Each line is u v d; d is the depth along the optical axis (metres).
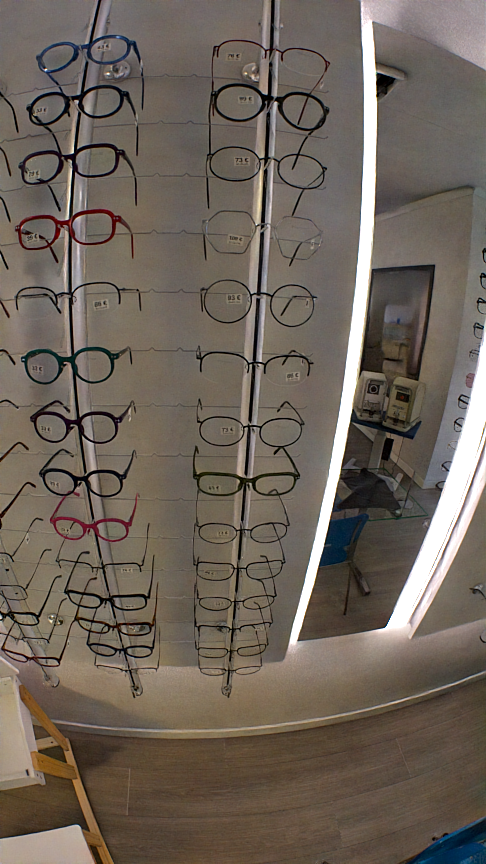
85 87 0.251
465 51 0.368
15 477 0.589
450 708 1.322
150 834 0.816
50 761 0.794
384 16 0.345
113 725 1.204
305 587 0.892
